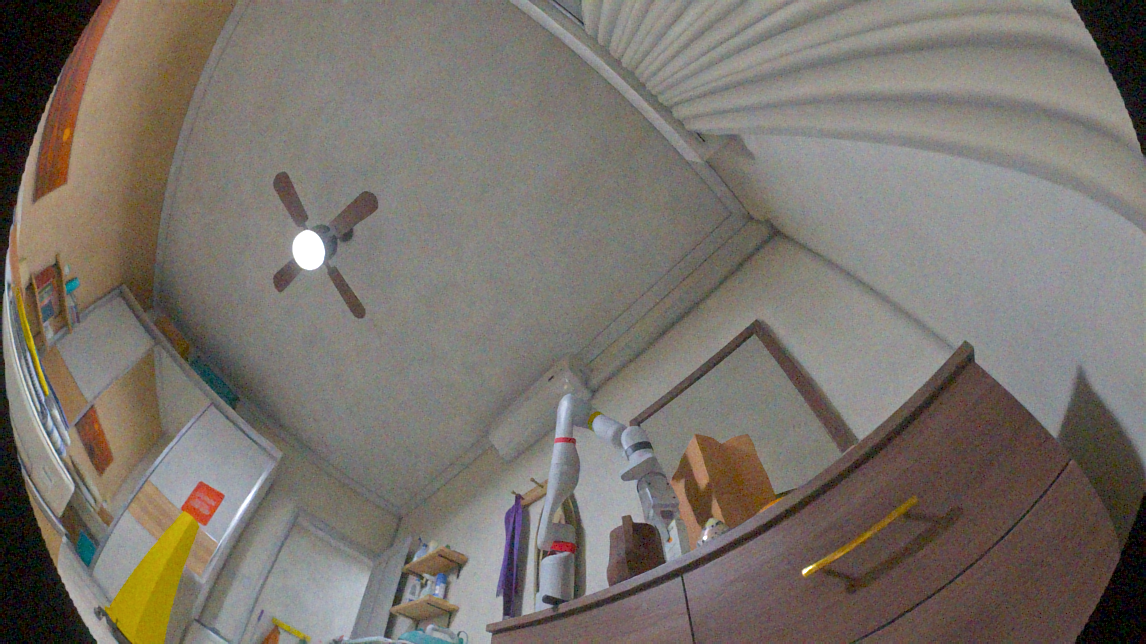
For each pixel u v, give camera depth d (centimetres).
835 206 88.9
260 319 232.5
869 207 70.5
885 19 17.3
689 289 193.8
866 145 53.6
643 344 201.4
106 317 128.4
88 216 81.2
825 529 38.9
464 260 218.5
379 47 153.2
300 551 345.9
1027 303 31.2
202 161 165.9
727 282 181.5
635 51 82.9
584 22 94.5
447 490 290.6
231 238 198.6
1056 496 13.6
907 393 74.6
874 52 23.2
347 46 149.5
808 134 56.1
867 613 26.2
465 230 209.9
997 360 47.6
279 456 227.9
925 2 12.2
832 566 34.4
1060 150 8.6
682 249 218.0
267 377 260.1
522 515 182.3
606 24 79.0
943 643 15.9
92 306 113.0
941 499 27.8
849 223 88.0
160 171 145.2
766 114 58.8
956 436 30.4
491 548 180.5
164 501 121.6
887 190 57.9
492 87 171.8
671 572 52.2
